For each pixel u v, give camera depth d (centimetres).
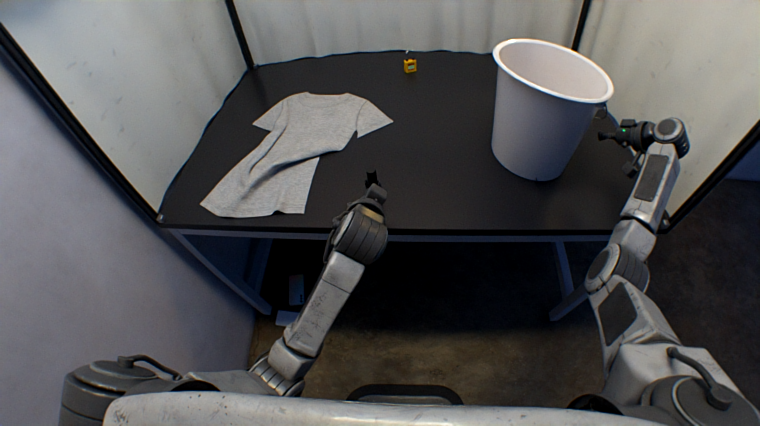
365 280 145.4
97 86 48.4
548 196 65.3
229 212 69.1
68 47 38.5
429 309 134.2
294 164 77.7
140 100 62.5
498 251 147.5
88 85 45.9
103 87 50.1
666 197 38.1
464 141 77.8
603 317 31.6
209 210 71.7
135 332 63.0
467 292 137.0
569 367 109.1
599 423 8.5
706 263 122.7
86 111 46.5
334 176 74.1
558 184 67.1
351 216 44.2
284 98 98.7
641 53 61.6
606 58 80.0
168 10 64.8
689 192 50.5
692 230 137.2
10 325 30.1
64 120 39.9
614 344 25.6
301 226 66.4
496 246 149.2
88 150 48.1
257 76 113.1
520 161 65.6
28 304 34.3
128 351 59.1
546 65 63.9
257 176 72.2
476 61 104.7
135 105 61.3
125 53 53.5
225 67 101.6
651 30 55.0
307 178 74.2
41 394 33.0
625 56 68.1
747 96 31.5
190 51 79.2
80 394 12.8
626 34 64.8
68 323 42.8
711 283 115.1
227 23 98.0
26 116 33.6
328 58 114.4
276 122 87.5
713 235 132.2
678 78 48.6
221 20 93.2
